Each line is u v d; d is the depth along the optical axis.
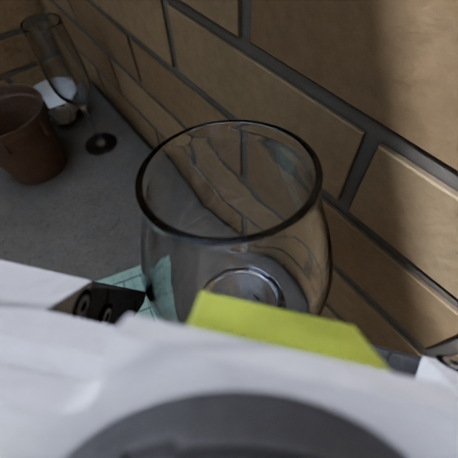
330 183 0.235
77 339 0.052
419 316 0.234
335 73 0.179
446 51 0.130
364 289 0.275
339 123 0.196
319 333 0.050
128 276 0.452
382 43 0.149
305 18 0.176
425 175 0.168
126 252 0.477
